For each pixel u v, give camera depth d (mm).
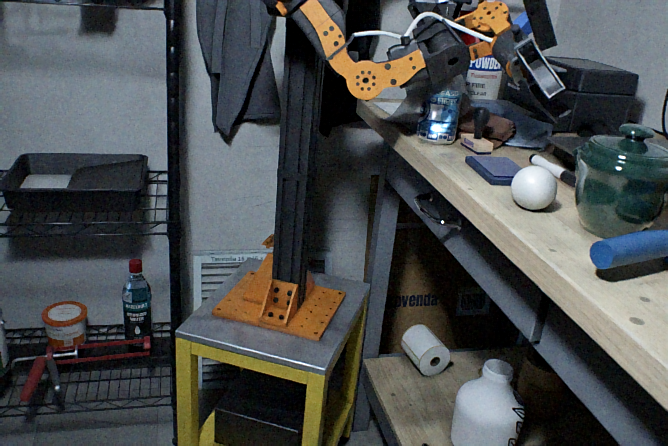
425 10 1058
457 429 1292
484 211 828
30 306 1707
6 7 1401
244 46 1461
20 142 1527
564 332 749
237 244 1780
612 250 627
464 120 1165
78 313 1651
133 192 1342
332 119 1605
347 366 1557
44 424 1603
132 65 1518
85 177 1452
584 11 1612
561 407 1478
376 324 1560
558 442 1364
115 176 1445
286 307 1321
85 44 1473
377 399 1504
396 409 1422
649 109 1393
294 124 1174
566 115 864
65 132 1544
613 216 729
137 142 1597
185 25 1510
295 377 1197
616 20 1493
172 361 1486
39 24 1432
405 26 1640
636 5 1425
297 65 1131
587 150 743
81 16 1447
